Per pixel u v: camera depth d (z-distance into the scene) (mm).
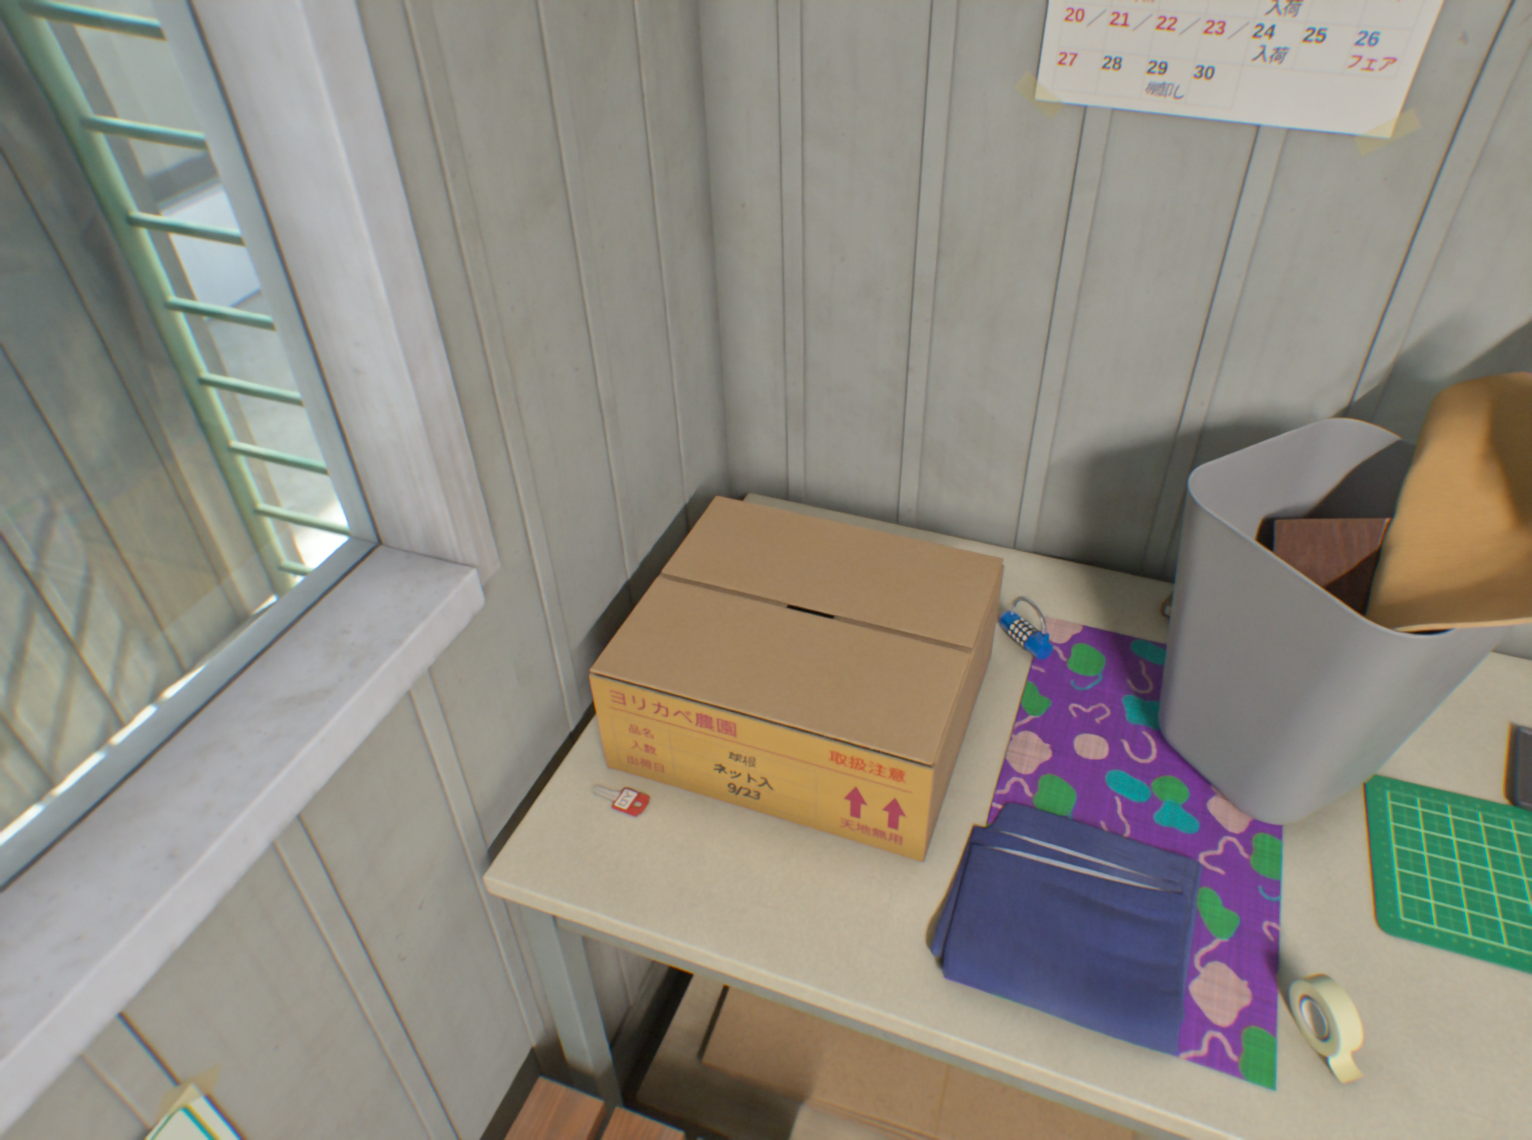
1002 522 1311
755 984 947
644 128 1008
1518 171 909
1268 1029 848
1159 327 1093
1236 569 855
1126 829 989
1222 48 920
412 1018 971
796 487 1386
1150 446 1179
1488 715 1098
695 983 1466
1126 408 1161
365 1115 935
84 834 661
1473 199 931
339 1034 871
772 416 1333
